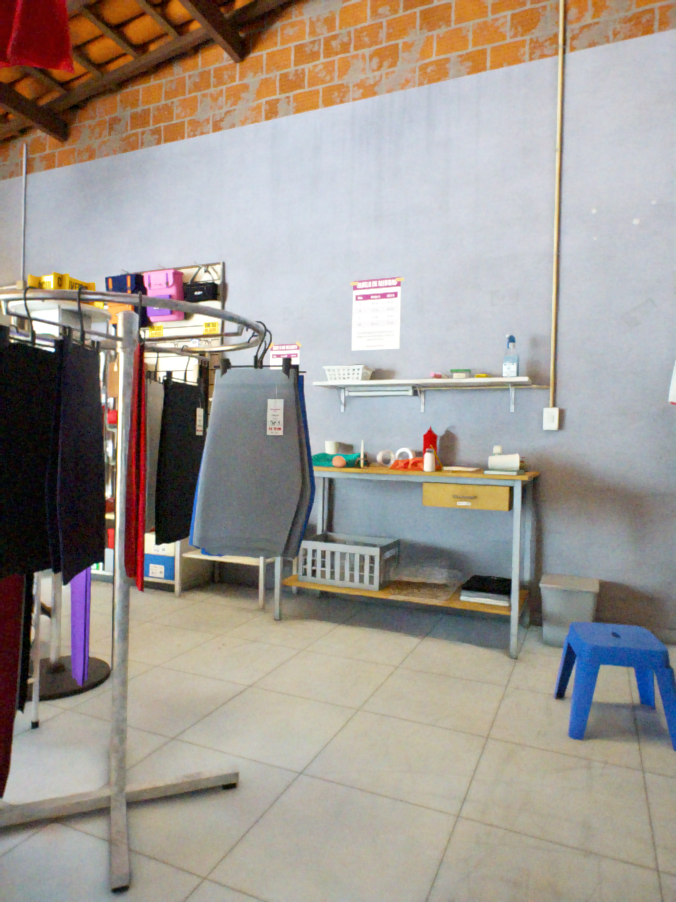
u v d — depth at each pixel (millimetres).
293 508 1405
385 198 3495
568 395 3090
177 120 4103
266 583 3809
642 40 2958
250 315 3863
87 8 3595
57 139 4494
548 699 2220
